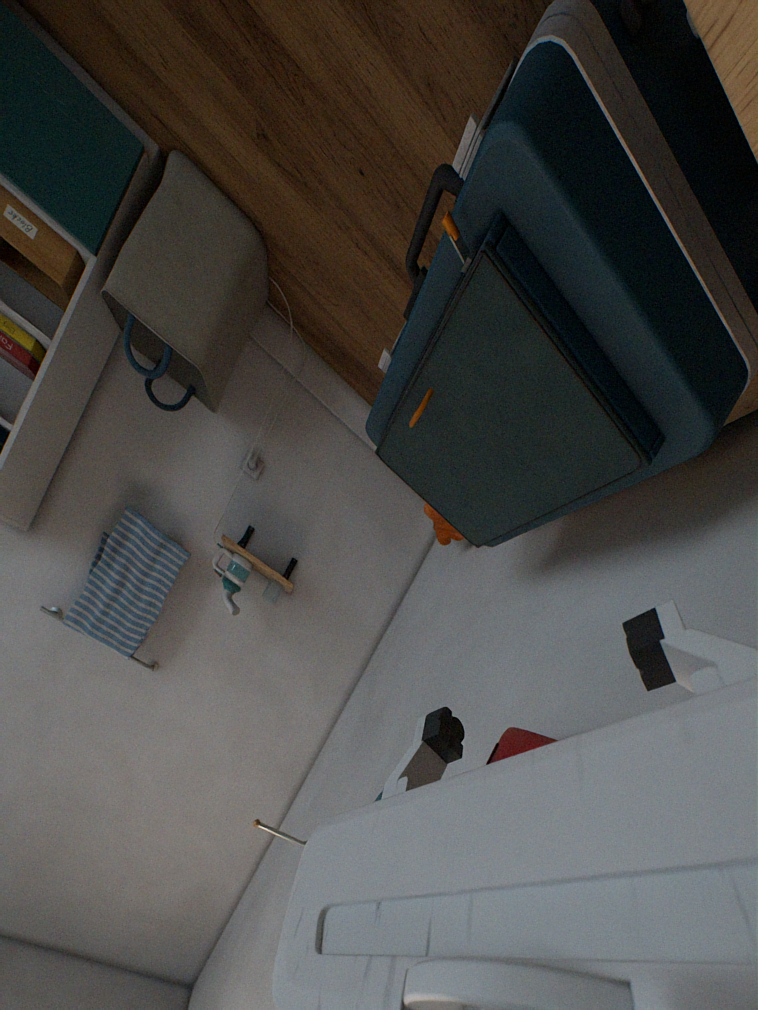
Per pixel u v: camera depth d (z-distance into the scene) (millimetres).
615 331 415
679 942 69
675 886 74
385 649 1985
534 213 369
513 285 398
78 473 1659
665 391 438
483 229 402
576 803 94
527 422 530
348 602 2083
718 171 380
